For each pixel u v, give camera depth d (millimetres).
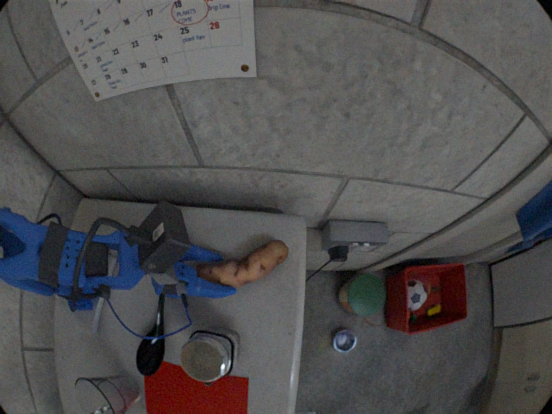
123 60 129
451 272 939
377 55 126
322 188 332
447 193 297
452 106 145
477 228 508
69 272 112
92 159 281
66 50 90
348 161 263
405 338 897
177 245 130
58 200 329
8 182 159
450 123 166
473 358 719
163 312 239
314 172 299
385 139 215
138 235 120
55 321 210
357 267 989
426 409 615
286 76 161
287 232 312
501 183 227
